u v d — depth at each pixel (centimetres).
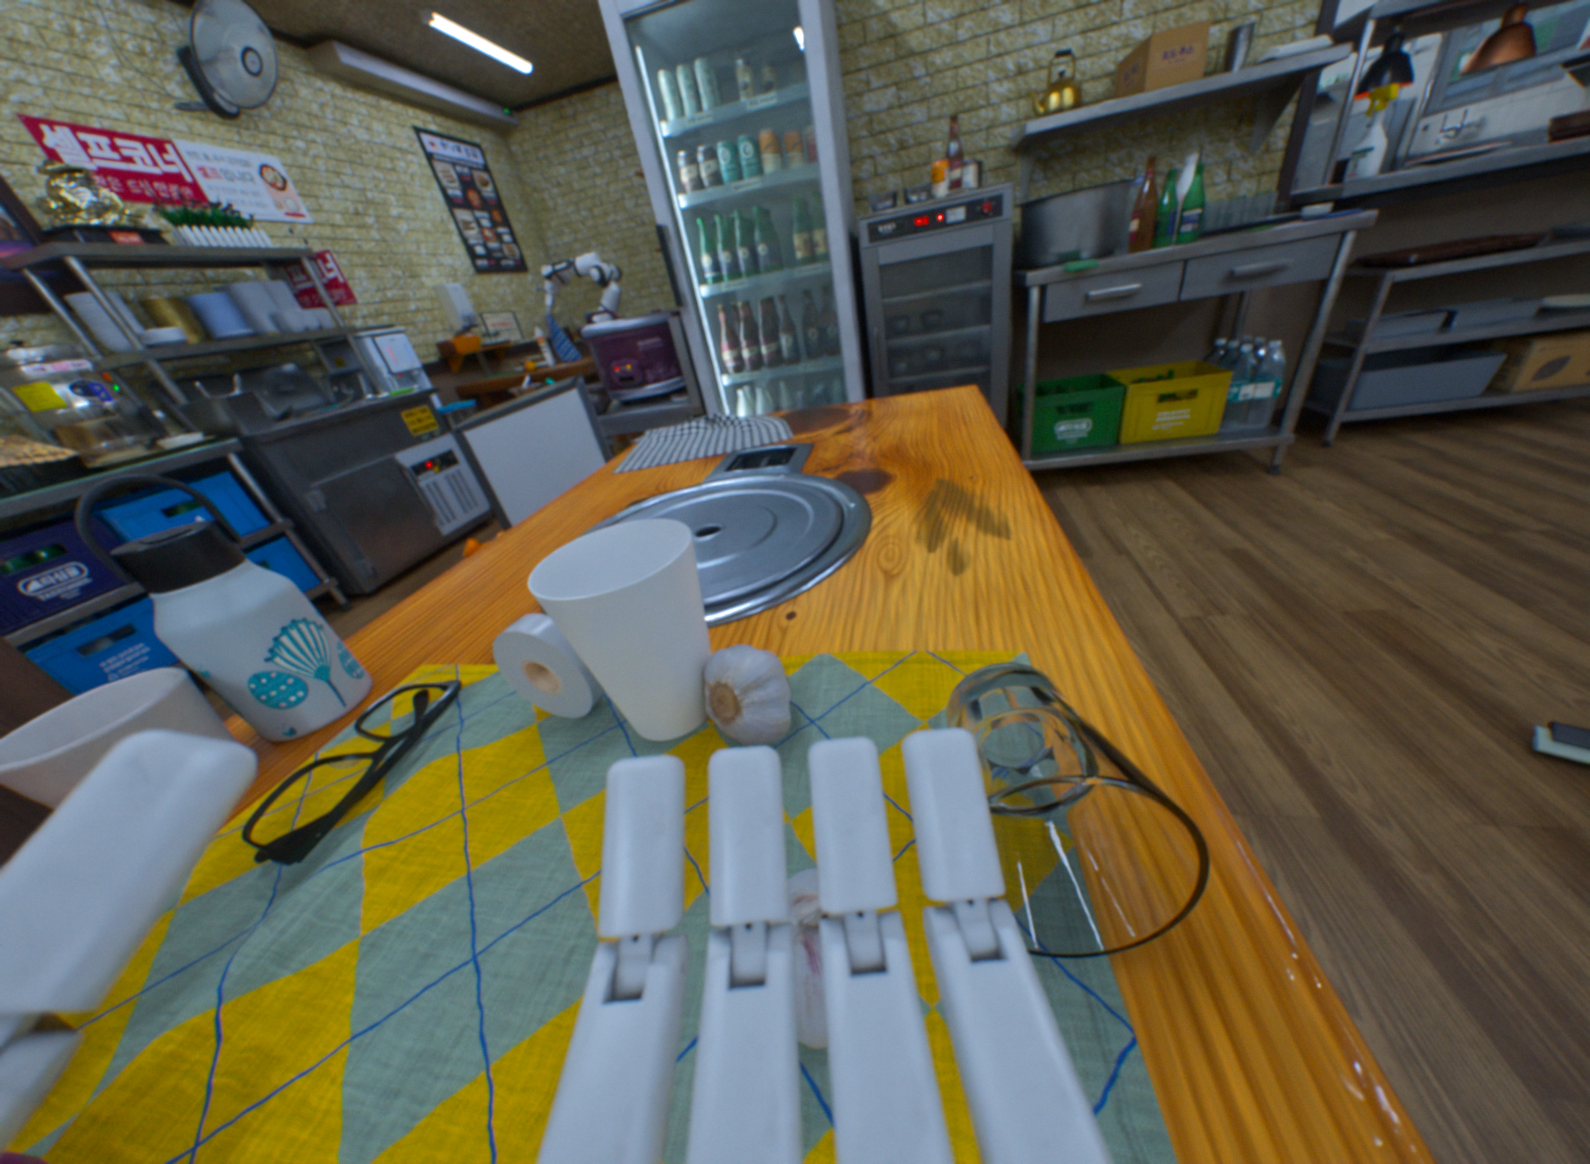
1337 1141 14.2
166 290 223.9
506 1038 19.5
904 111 198.7
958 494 56.3
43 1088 5.4
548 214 449.3
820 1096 16.6
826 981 8.2
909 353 229.4
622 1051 7.4
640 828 9.2
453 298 352.7
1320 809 88.8
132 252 188.2
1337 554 148.3
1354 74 166.9
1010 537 46.2
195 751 6.7
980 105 194.4
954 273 218.8
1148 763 24.9
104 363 193.1
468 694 39.2
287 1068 19.8
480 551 66.1
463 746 33.2
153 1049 20.1
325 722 38.5
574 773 30.4
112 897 5.8
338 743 36.6
